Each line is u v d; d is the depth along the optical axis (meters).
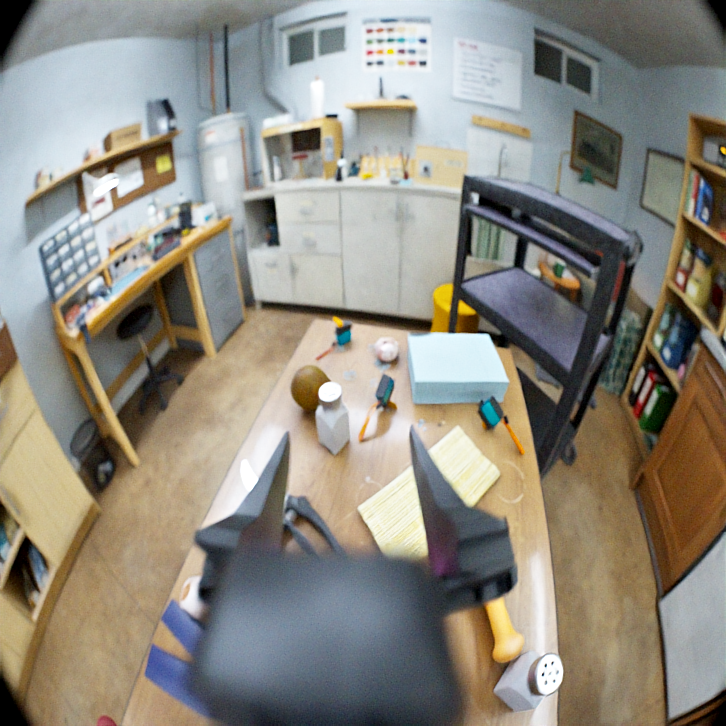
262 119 2.158
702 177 0.524
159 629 0.247
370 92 1.901
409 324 2.286
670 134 0.820
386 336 0.756
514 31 1.319
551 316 1.010
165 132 1.432
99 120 0.909
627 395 1.490
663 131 0.893
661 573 0.659
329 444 0.490
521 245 1.335
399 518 0.401
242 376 1.852
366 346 0.725
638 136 1.239
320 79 1.904
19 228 0.498
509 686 0.193
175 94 1.538
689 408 0.664
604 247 0.539
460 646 0.273
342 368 0.665
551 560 0.332
